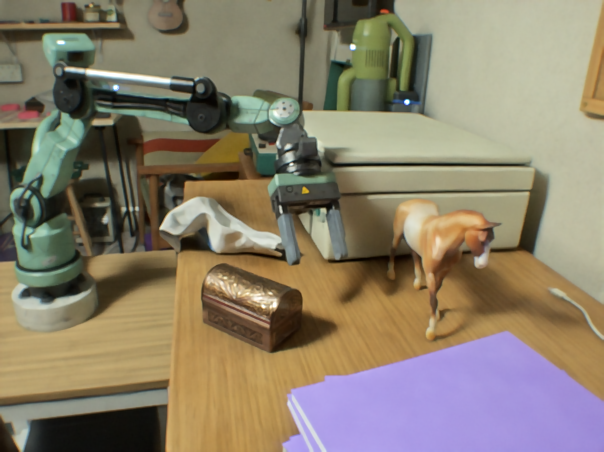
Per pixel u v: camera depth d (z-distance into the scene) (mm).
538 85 745
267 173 1446
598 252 638
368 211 665
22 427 1077
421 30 1148
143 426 996
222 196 957
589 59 632
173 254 1024
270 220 841
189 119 575
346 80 1131
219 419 394
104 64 2314
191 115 573
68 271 734
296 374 455
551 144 725
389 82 1149
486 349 409
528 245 796
